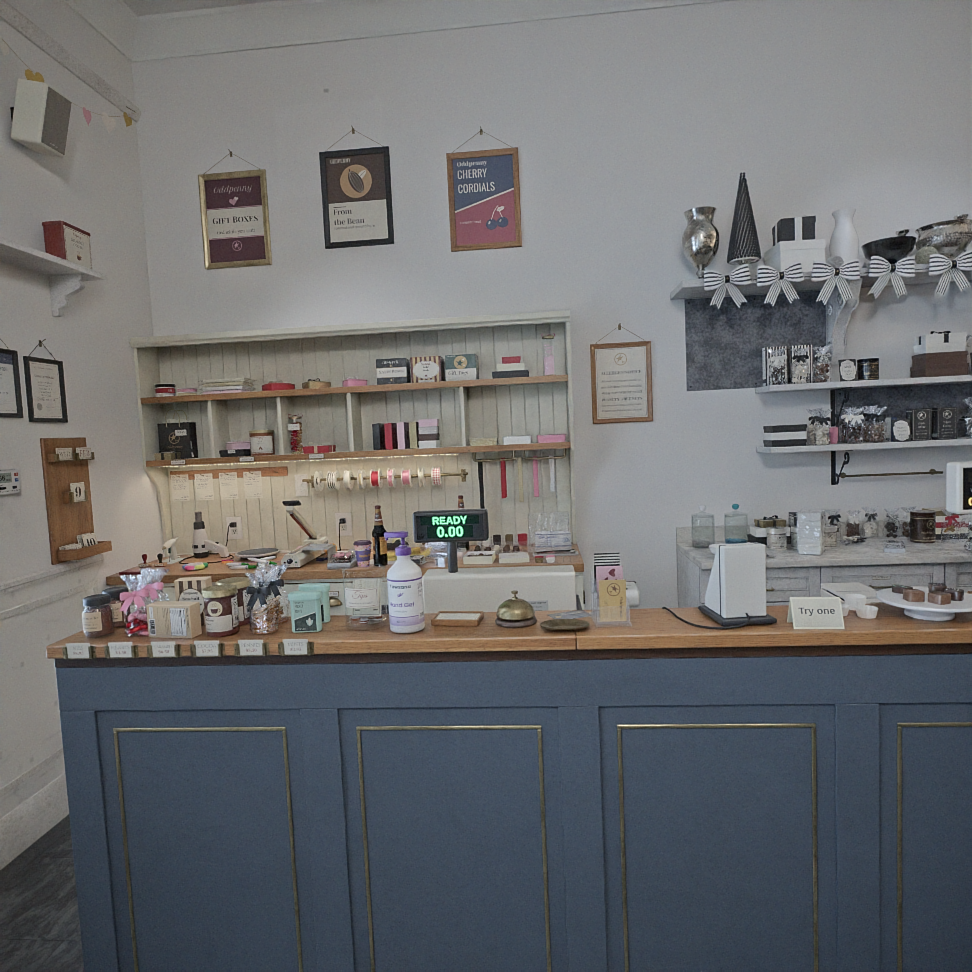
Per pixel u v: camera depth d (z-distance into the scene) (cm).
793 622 129.9
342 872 142.1
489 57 335.7
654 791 135.6
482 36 335.3
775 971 136.2
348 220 347.6
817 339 331.6
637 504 346.3
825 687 130.2
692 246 314.1
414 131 341.8
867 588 177.7
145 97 352.6
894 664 128.7
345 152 344.1
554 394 344.3
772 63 324.4
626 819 136.5
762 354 331.8
